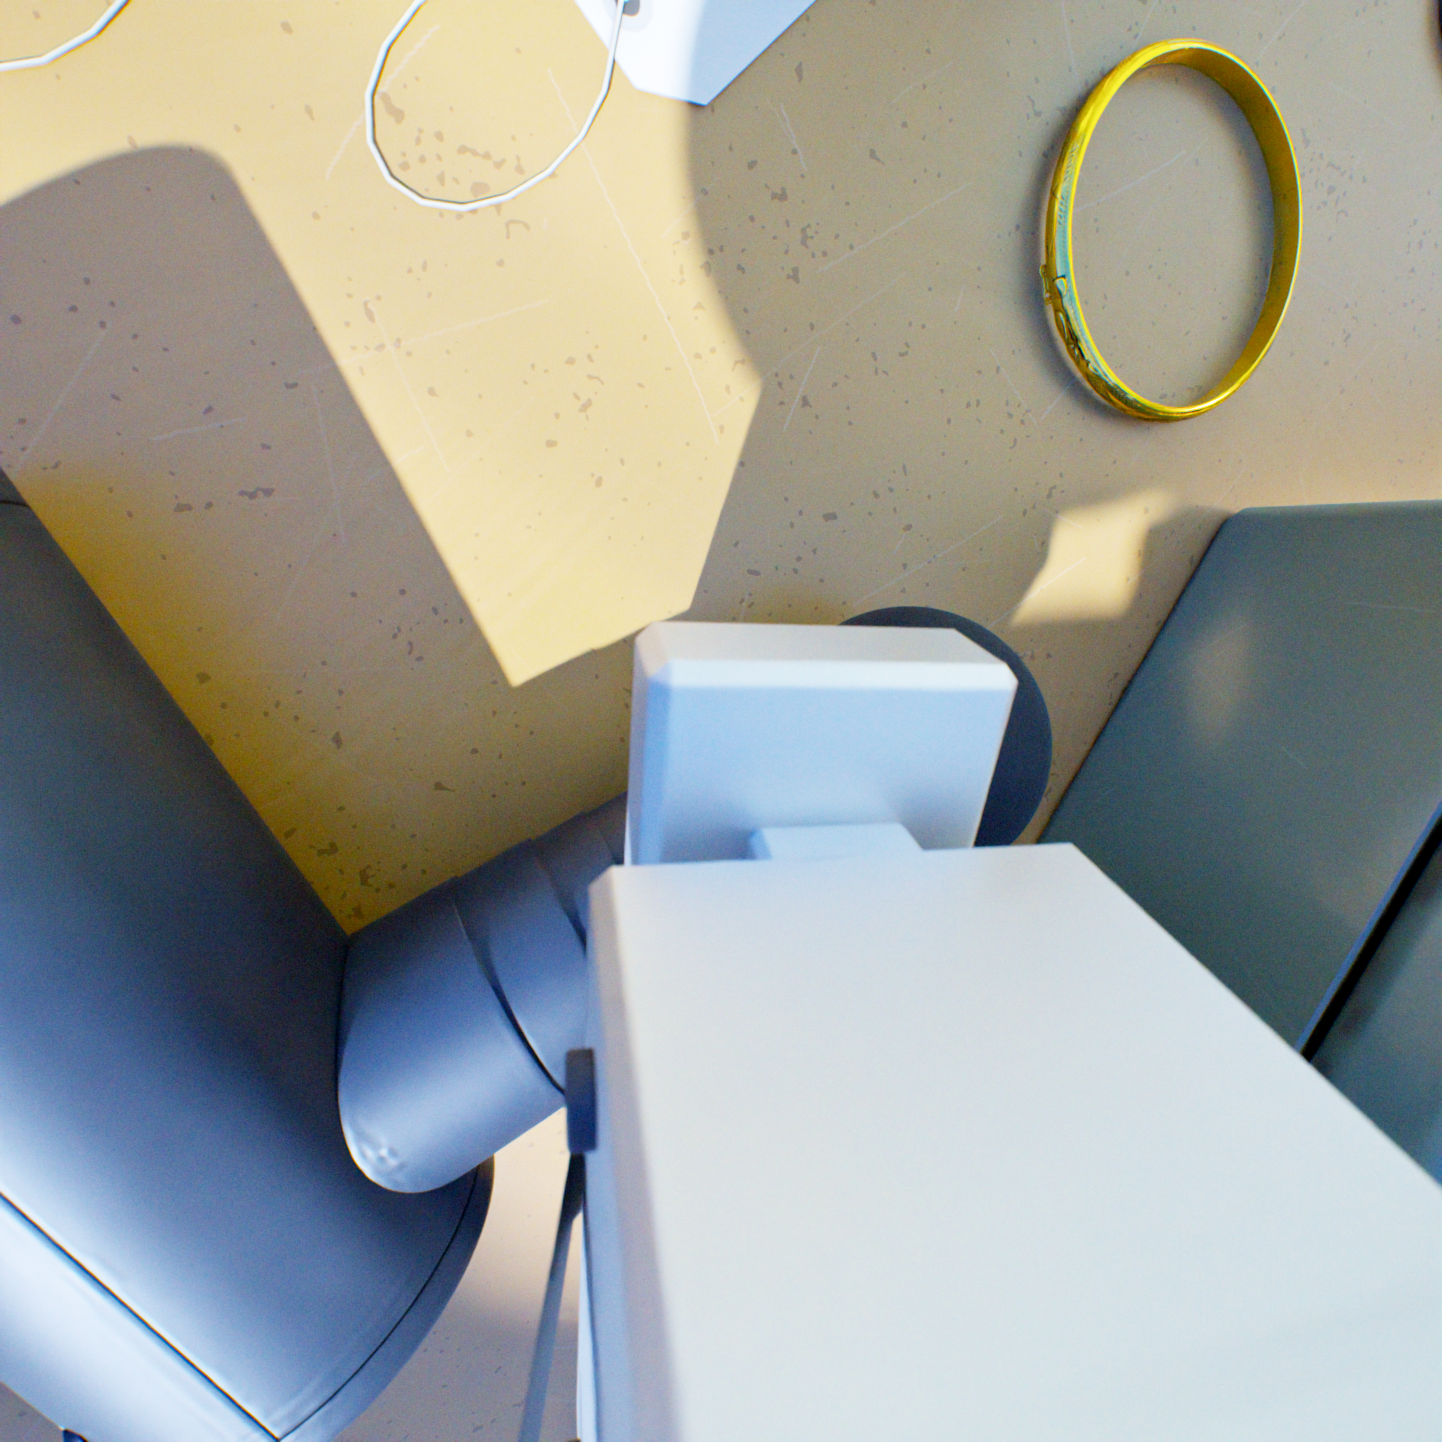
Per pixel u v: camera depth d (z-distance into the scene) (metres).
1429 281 0.170
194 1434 0.074
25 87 0.083
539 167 0.102
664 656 0.056
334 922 0.094
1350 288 0.162
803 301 0.120
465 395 0.105
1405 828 0.111
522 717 0.118
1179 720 0.148
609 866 0.094
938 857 0.057
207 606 0.100
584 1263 0.063
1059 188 0.127
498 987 0.087
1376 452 0.176
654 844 0.061
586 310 0.108
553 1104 0.092
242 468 0.098
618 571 0.118
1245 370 0.150
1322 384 0.165
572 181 0.104
